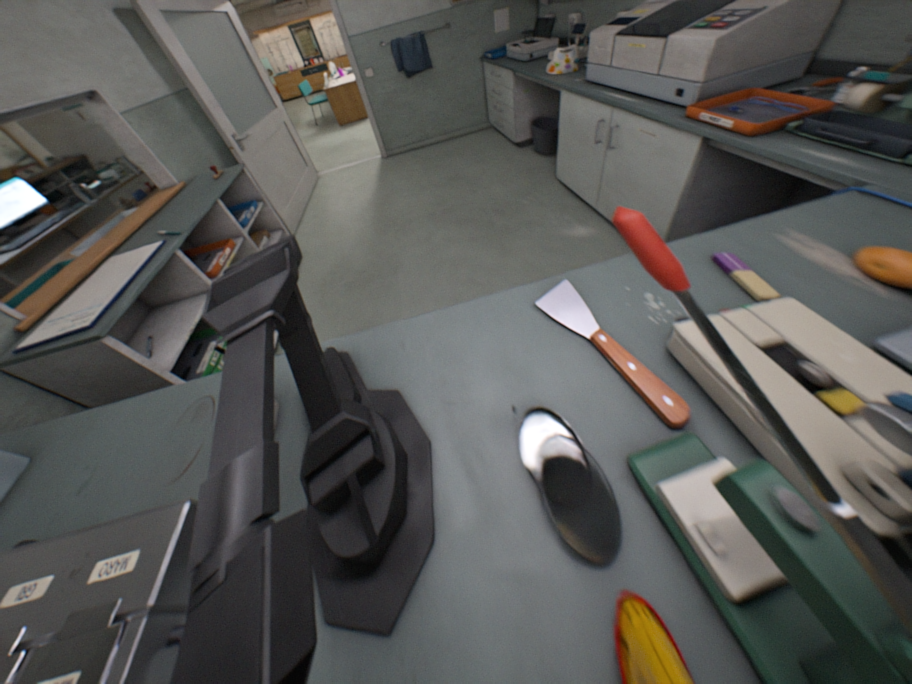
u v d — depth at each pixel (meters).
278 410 0.483
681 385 0.391
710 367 0.354
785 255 0.502
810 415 0.296
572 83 1.460
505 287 1.360
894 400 0.230
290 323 0.348
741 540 0.260
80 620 0.254
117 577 0.273
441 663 0.268
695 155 0.935
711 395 0.364
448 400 0.441
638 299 0.499
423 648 0.276
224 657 0.119
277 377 0.537
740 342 0.360
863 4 0.849
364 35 2.322
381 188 2.422
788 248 0.510
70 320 0.723
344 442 0.323
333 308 1.498
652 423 0.367
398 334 0.551
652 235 0.255
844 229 0.515
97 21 1.203
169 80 1.512
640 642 0.226
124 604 0.257
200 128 1.644
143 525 0.300
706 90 0.929
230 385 0.217
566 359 0.449
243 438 0.188
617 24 1.225
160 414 0.532
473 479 0.364
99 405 0.821
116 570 0.277
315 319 1.468
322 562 0.332
